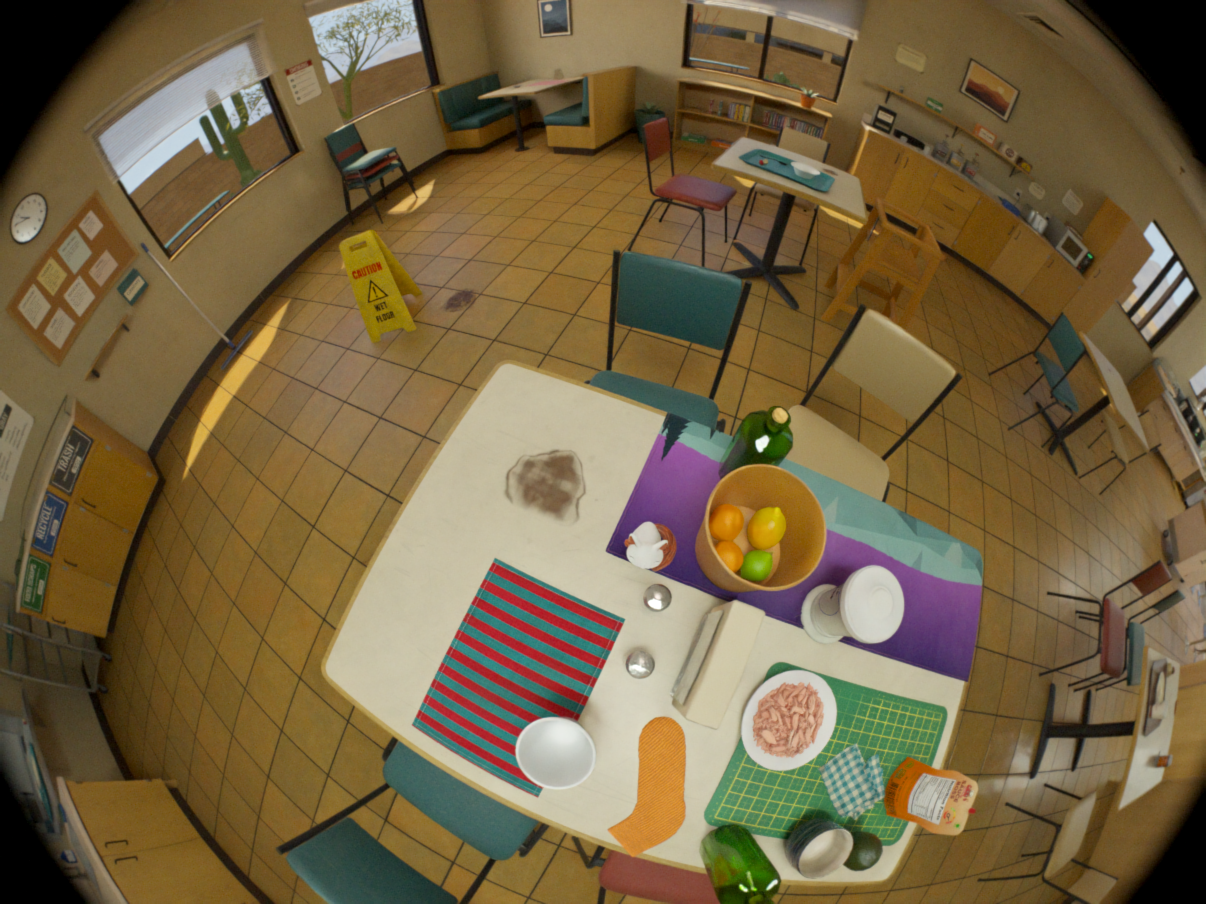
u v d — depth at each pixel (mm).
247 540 1365
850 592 428
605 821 426
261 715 1015
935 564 576
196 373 1831
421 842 869
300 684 1106
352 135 1977
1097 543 1199
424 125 2717
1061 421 1653
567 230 2266
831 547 603
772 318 1879
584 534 625
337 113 1780
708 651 459
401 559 606
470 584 590
